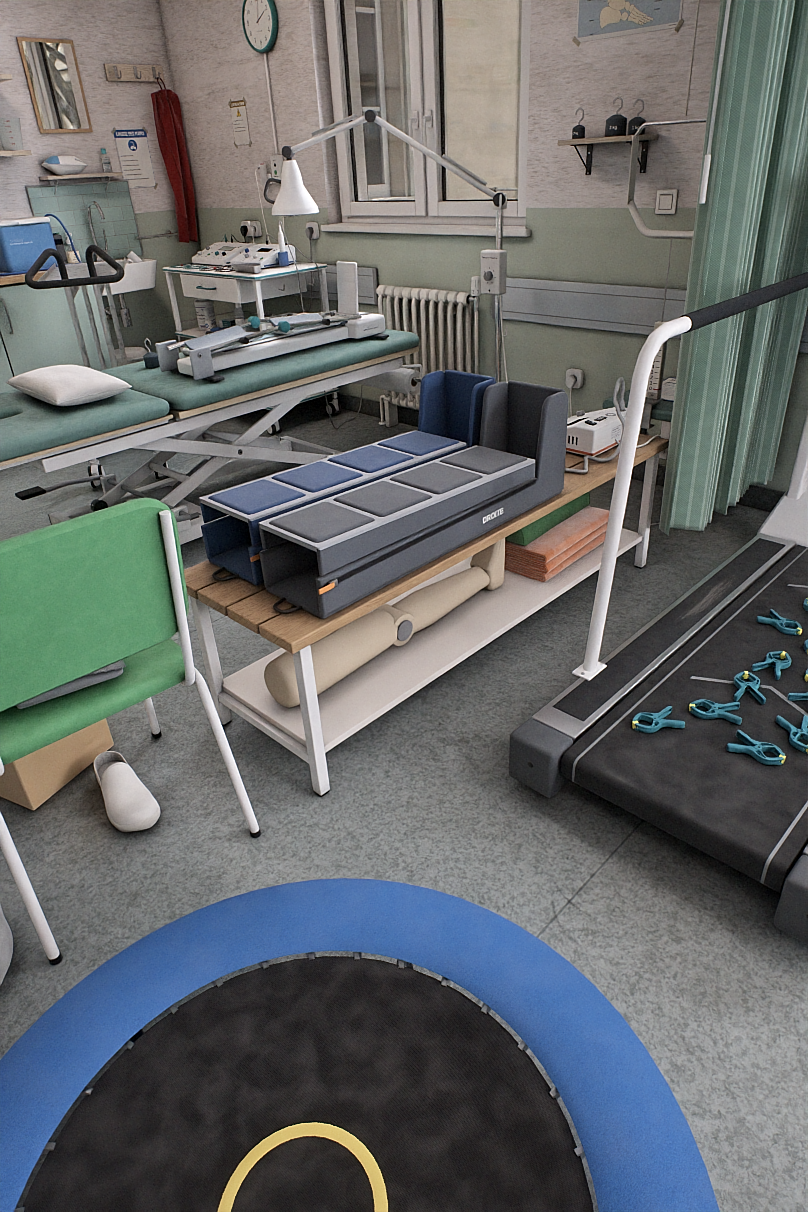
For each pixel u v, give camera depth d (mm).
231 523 1895
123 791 1772
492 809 1764
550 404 1970
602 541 2603
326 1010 1148
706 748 1658
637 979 1388
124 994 1168
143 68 4407
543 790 1716
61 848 1728
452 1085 1046
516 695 2128
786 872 1379
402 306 4008
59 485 3169
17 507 3532
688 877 1575
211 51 4232
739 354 2414
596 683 1865
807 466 2519
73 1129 1022
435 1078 1056
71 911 1579
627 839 1668
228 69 4197
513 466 1965
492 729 2008
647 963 1414
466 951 1202
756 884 1551
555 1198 928
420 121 3574
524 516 2041
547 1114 1008
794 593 2197
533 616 2482
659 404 2812
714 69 1962
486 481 1883
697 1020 1318
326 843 1702
